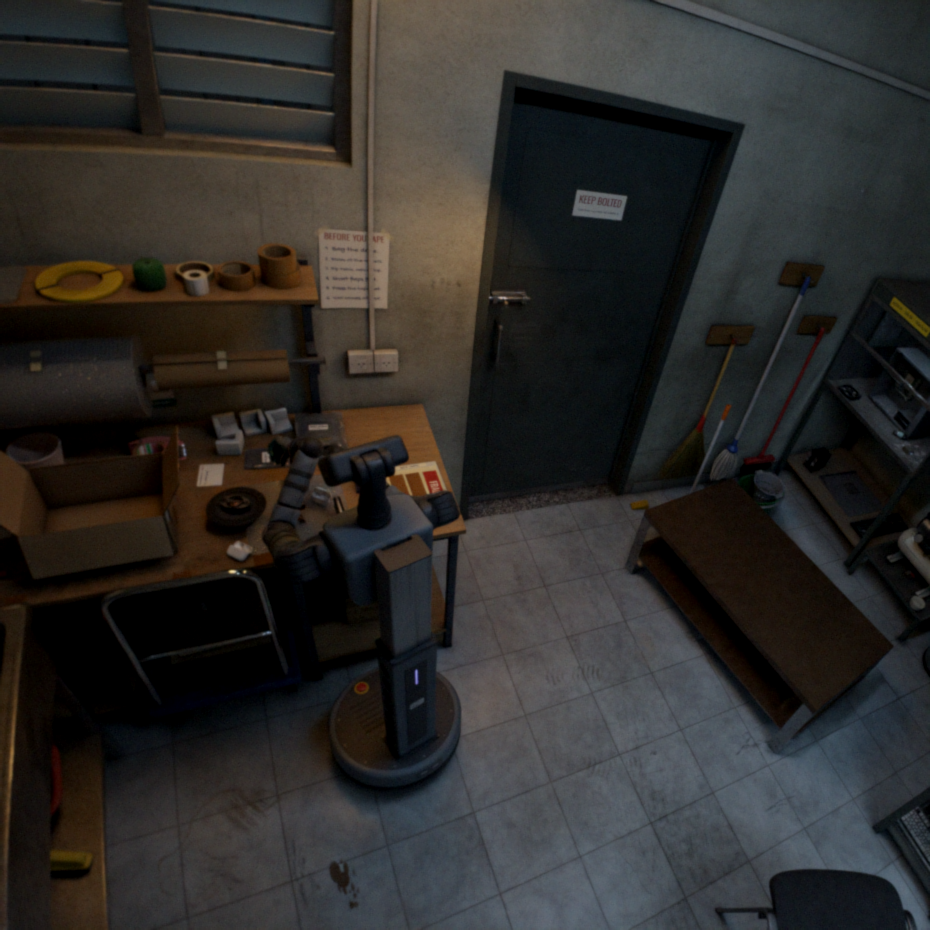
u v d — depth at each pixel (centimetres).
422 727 202.3
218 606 221.3
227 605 222.9
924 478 401.8
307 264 185.5
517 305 251.9
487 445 298.1
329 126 171.6
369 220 189.3
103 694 189.6
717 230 261.5
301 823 199.2
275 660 217.2
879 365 393.4
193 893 174.6
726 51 207.0
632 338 295.7
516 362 272.2
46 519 161.3
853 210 290.9
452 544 217.5
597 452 341.7
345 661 242.6
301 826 198.6
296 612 248.9
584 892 215.6
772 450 409.9
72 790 164.9
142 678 179.4
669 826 242.1
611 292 270.6
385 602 151.3
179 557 170.2
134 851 175.5
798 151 251.8
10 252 144.0
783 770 275.8
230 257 176.3
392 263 203.8
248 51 150.8
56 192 141.5
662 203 250.6
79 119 140.4
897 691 329.8
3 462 145.0
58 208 144.0
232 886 179.9
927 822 267.4
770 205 265.3
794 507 409.2
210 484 189.7
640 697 277.5
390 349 225.5
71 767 168.6
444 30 163.3
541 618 288.2
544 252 240.6
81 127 141.0
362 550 144.7
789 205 270.3
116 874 169.6
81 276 149.5
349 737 204.4
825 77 232.4
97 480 166.8
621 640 294.8
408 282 211.4
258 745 210.4
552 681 268.4
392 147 178.5
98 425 188.2
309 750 215.7
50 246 148.6
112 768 187.9
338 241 189.6
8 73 125.4
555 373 287.4
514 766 238.0
